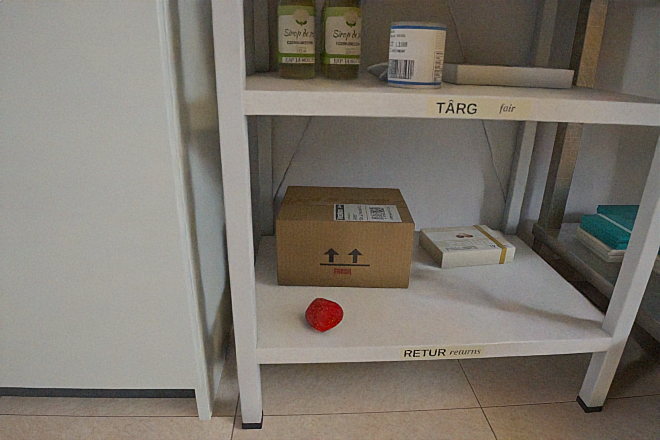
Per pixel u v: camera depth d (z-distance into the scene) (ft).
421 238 3.121
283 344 2.057
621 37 2.986
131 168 1.656
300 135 3.120
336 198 2.768
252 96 1.587
